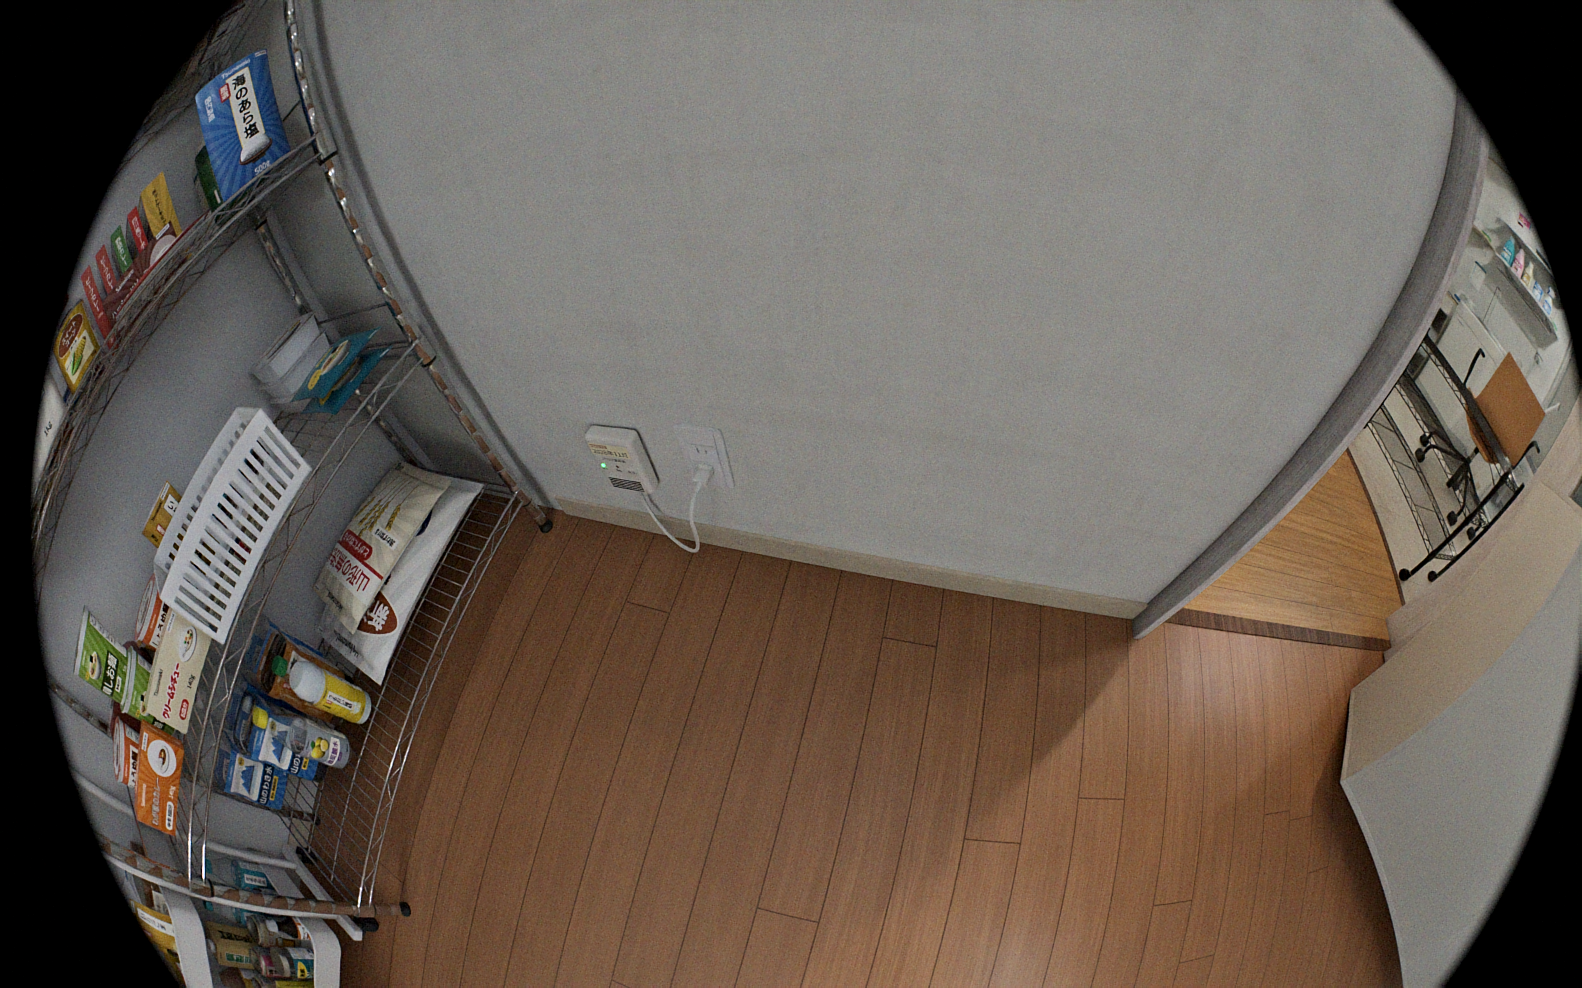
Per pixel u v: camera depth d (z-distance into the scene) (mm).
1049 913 511
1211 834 526
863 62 238
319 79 162
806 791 650
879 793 644
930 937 513
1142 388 406
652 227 392
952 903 541
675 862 588
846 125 285
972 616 793
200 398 297
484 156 322
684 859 591
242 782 318
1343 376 276
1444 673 273
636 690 740
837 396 532
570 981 456
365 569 585
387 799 589
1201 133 192
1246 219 227
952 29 200
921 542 736
